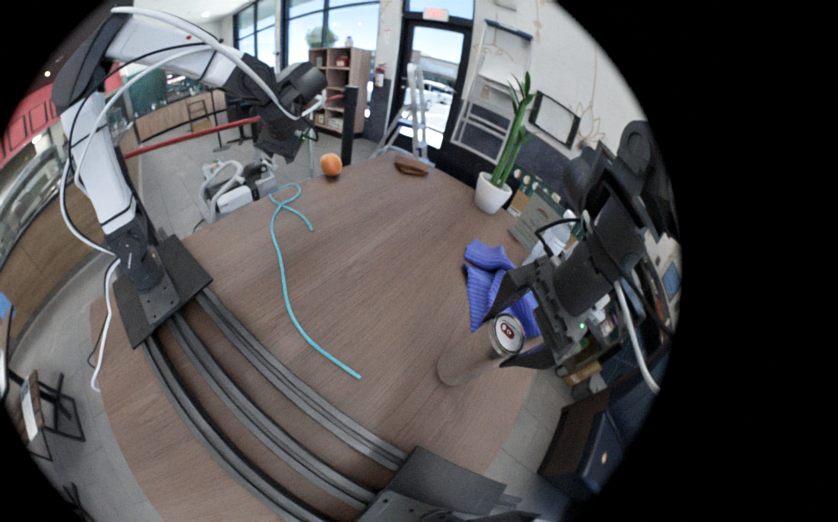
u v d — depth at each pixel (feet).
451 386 0.906
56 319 2.861
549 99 2.858
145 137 13.306
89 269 4.191
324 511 0.527
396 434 0.774
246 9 8.157
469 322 1.140
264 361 0.907
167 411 0.743
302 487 0.607
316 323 1.130
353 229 1.606
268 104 0.831
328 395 0.897
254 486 0.535
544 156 4.299
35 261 2.218
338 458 0.707
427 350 1.039
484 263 1.357
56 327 2.714
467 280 1.344
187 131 13.074
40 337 2.223
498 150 5.694
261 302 1.193
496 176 1.675
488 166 2.445
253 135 4.326
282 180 6.887
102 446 1.509
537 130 4.001
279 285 1.271
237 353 0.997
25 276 1.842
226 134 11.062
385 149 7.894
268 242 1.491
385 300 1.232
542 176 4.754
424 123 6.321
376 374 0.965
